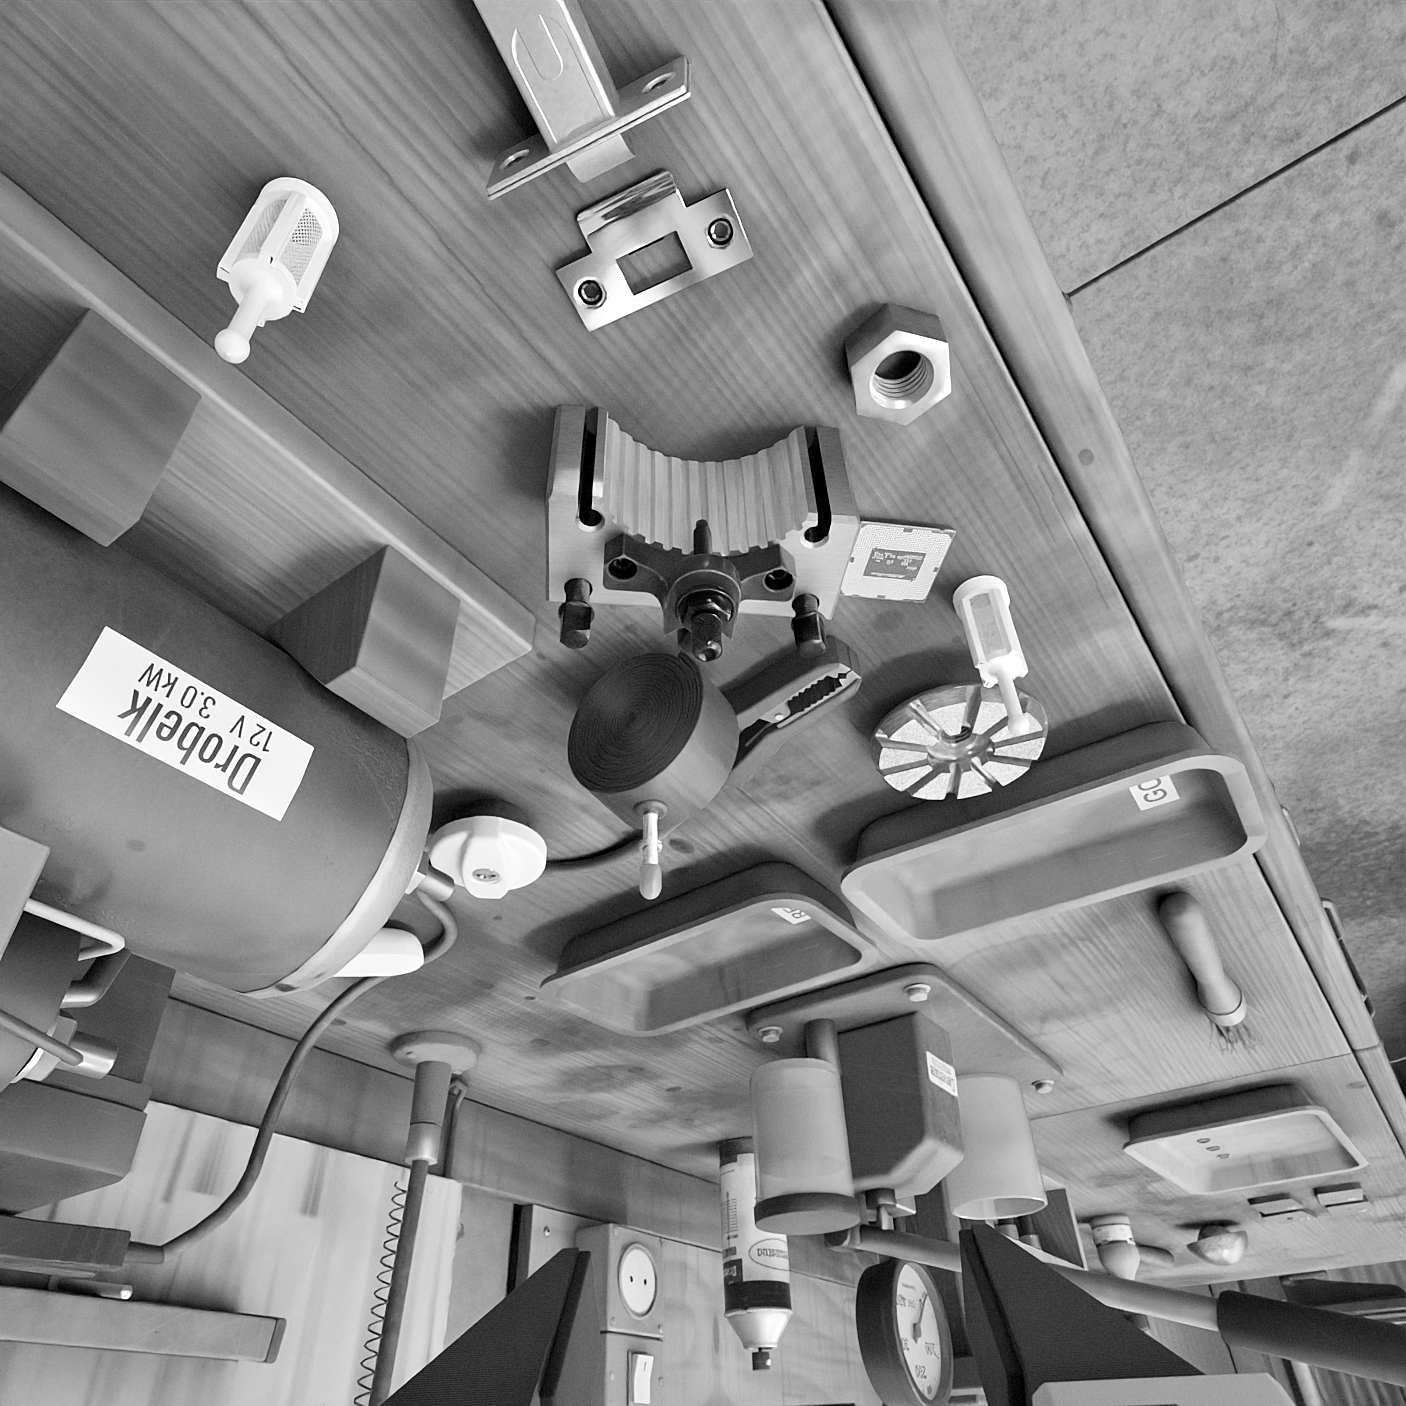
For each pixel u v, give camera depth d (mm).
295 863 306
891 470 349
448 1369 124
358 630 319
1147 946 661
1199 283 1264
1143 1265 1612
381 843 327
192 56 245
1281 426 1438
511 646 386
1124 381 1372
